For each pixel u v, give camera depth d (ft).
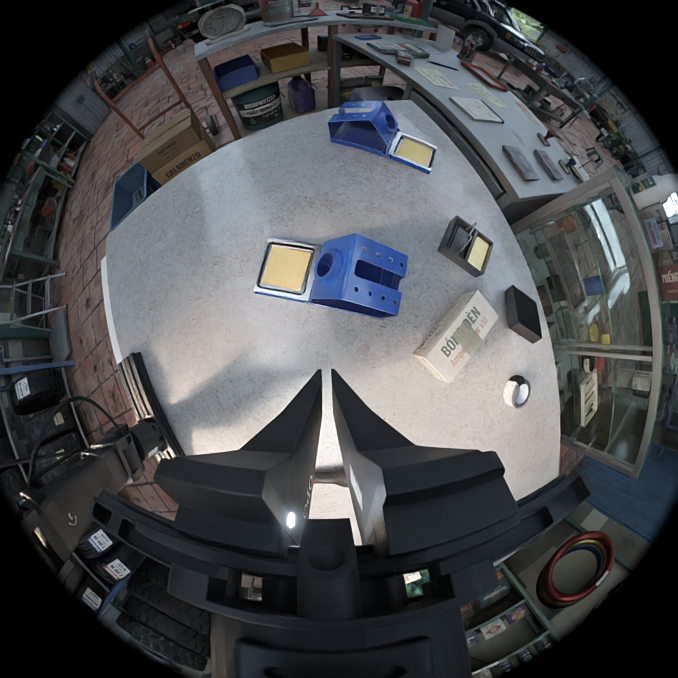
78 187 3.181
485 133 1.175
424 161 1.136
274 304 1.141
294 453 0.191
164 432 1.044
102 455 0.472
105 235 3.405
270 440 0.207
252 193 1.124
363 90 2.138
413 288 1.164
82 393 3.429
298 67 1.853
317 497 1.165
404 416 1.173
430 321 1.169
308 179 1.134
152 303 1.112
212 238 1.121
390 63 1.132
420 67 1.135
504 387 1.194
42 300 2.986
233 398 1.141
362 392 1.163
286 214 1.135
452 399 1.181
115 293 1.095
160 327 1.117
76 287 3.370
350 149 1.139
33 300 2.451
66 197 3.126
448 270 1.169
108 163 3.279
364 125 1.129
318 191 1.138
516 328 1.028
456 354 0.993
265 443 0.202
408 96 1.417
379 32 3.489
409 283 1.162
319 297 0.982
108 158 3.255
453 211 1.166
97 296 3.432
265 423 1.148
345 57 1.806
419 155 1.134
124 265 1.094
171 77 1.120
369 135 1.132
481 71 1.156
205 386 1.134
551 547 2.200
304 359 1.151
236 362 1.139
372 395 1.165
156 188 3.194
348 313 1.154
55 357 3.113
